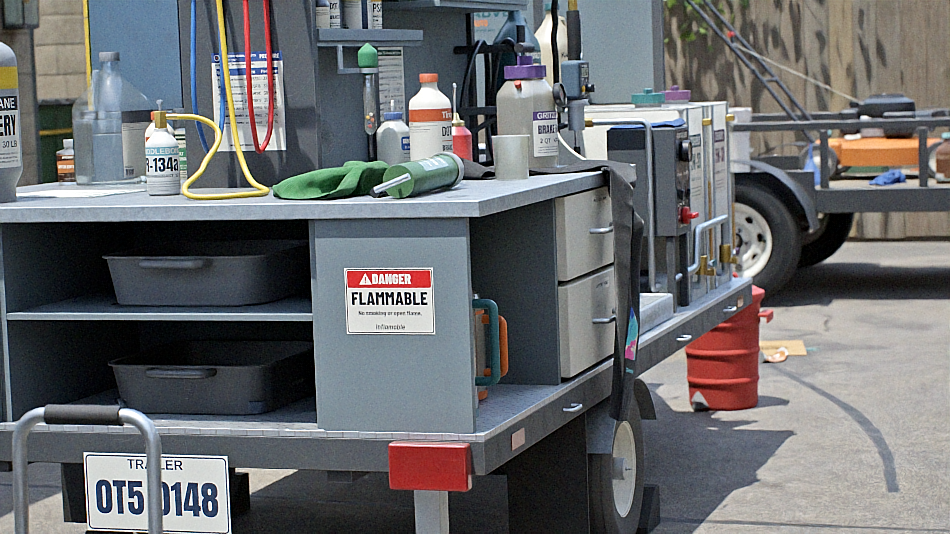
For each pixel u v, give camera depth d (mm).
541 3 6264
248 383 3981
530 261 4233
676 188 5335
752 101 12747
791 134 12694
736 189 9519
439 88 5417
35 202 4077
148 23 4789
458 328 3700
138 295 4039
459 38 5575
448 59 5487
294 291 4135
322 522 5341
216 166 4352
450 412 3721
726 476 5742
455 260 3689
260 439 3843
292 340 4324
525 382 4262
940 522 5088
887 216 12563
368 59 4332
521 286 4244
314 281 3800
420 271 3711
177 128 4632
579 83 5038
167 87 4790
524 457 4470
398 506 5503
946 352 7942
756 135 12761
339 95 4778
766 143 12747
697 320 5428
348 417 3784
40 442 3989
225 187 4350
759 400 6990
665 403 6998
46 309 4057
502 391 4185
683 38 12842
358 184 3884
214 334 4472
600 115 5573
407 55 5187
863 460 5897
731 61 12765
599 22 6218
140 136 4595
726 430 6450
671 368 7787
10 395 4023
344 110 4807
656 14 6158
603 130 5575
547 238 4217
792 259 9481
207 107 4345
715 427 6509
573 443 4432
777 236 9484
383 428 3764
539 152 4638
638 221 4450
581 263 4338
